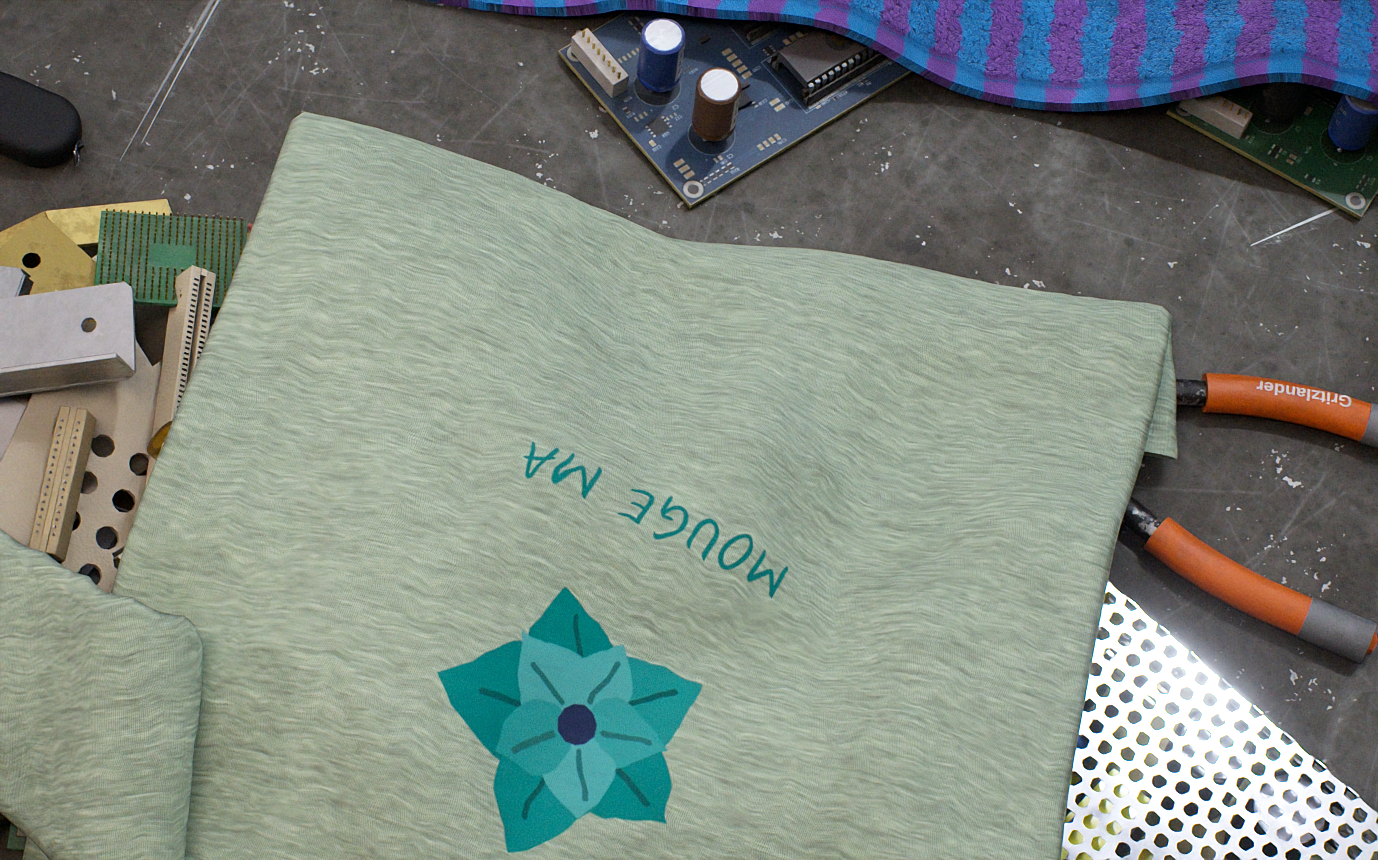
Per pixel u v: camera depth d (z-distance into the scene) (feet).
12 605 2.632
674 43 3.043
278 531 2.647
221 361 2.713
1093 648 2.726
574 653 2.638
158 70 3.108
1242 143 3.139
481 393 2.710
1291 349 3.047
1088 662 2.719
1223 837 2.784
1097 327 2.960
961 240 3.079
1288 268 3.088
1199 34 3.133
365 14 3.154
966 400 2.919
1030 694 2.693
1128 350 2.944
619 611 2.665
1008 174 3.117
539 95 3.124
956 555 2.769
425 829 2.552
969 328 2.950
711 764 2.642
